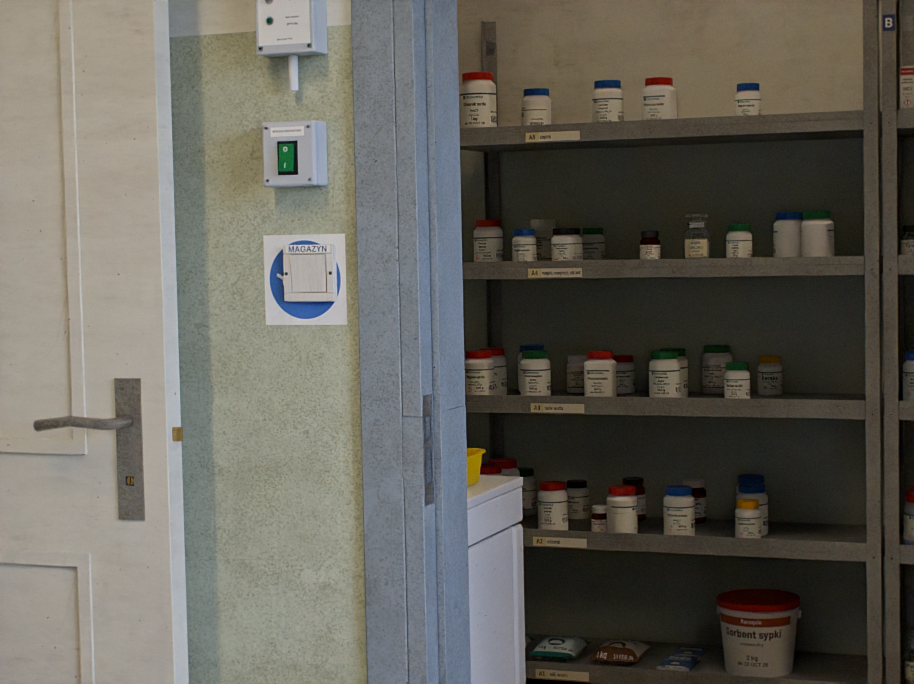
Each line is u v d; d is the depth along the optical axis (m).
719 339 4.890
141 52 2.407
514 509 3.205
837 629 4.822
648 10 4.904
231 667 2.596
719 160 4.859
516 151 5.070
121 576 2.471
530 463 5.114
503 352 4.897
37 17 2.463
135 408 2.441
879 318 4.332
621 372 4.887
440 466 2.488
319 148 2.462
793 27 4.763
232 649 2.593
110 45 2.424
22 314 2.503
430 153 2.464
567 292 5.041
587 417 5.042
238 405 2.564
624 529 4.623
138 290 2.432
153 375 2.432
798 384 4.818
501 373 4.878
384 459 2.472
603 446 5.031
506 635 3.164
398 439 2.463
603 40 4.956
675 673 4.575
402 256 2.443
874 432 4.349
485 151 5.018
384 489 2.475
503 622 3.149
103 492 2.473
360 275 2.468
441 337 2.485
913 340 4.689
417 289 2.438
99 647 2.491
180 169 2.575
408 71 2.423
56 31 2.454
